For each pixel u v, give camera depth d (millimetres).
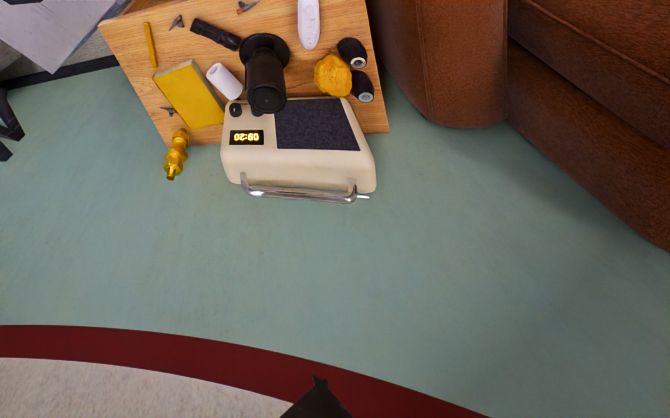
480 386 357
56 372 487
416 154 548
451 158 528
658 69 353
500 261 419
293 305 437
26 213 765
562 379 353
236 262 499
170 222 595
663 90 340
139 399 428
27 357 518
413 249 446
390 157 556
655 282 390
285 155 470
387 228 472
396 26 528
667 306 377
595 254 411
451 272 420
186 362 435
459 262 426
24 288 609
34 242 684
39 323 548
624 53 372
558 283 398
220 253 518
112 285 545
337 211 510
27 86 1503
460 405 352
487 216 456
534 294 394
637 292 386
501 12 436
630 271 398
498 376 359
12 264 662
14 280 631
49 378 485
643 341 363
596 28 395
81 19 677
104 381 455
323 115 514
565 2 424
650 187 360
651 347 360
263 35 529
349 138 465
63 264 613
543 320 380
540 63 466
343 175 451
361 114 584
